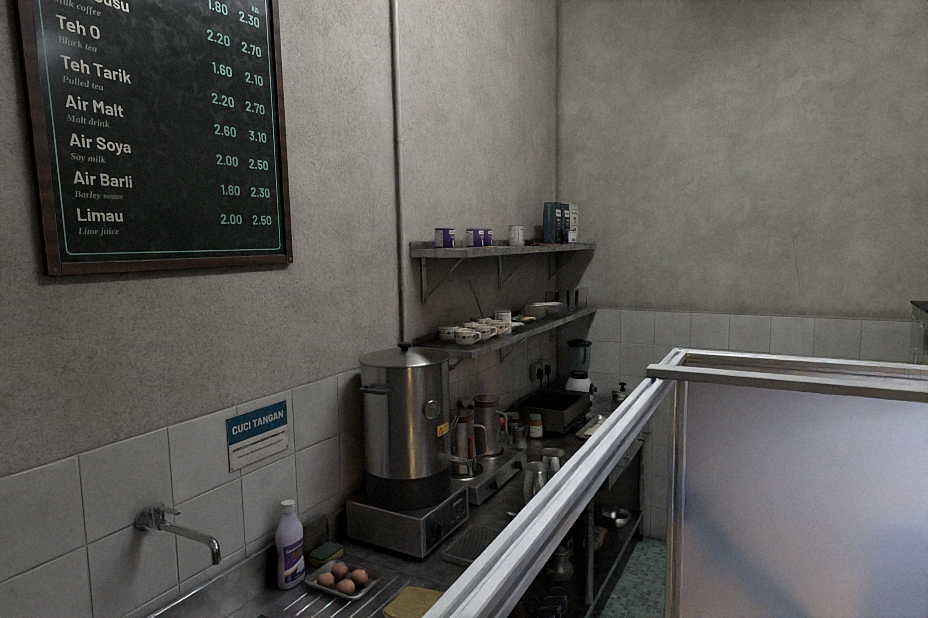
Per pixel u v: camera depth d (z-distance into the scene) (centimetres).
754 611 118.5
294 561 169.5
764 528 115.8
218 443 154.4
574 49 350.7
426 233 238.1
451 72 249.6
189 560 148.6
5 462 113.4
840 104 291.4
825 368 105.7
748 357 110.7
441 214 247.5
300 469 181.0
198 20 144.0
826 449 109.2
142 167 133.2
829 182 297.1
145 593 138.8
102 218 126.1
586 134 353.0
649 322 347.1
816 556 112.1
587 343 346.6
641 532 356.5
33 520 117.6
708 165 322.8
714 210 323.8
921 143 278.3
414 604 158.7
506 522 206.1
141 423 136.5
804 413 110.2
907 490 104.2
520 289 323.4
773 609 116.8
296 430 178.7
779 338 315.2
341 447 197.3
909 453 103.4
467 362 272.2
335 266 191.5
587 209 357.8
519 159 314.5
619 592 307.3
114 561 132.0
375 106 206.0
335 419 194.0
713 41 314.9
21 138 113.4
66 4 118.6
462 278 265.8
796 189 304.2
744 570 118.4
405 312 223.0
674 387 117.7
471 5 262.0
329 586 166.8
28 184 114.7
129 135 130.4
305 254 179.5
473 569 40.7
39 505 118.4
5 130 111.1
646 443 356.3
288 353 175.2
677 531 120.7
